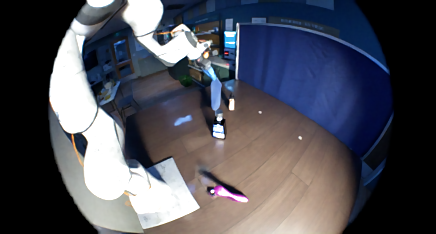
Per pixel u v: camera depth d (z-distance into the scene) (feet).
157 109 2.985
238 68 4.353
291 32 2.125
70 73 0.191
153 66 14.111
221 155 1.895
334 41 1.320
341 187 0.953
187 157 1.848
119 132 0.736
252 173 1.600
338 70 1.528
